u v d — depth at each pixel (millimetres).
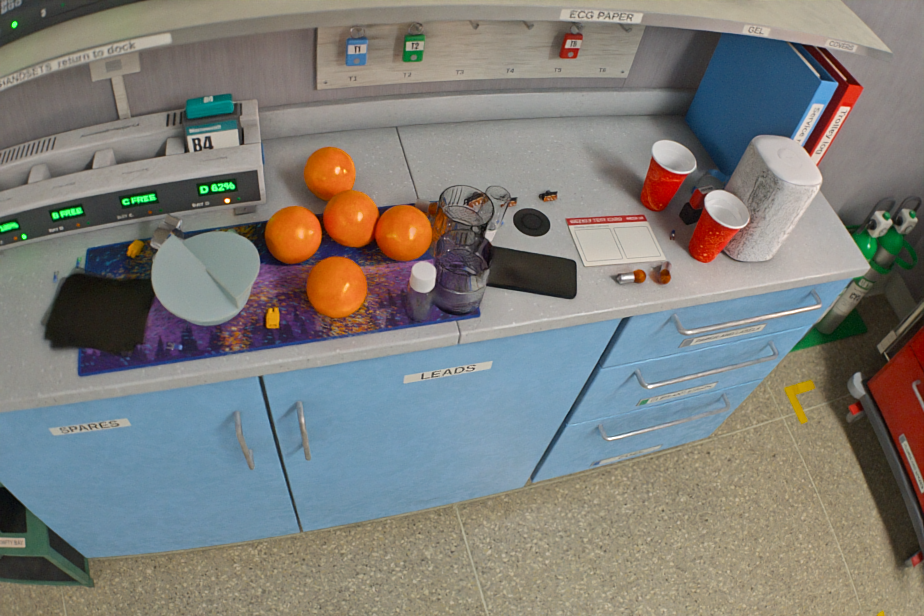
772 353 1391
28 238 871
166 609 1398
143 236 928
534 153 1164
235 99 1016
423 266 858
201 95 986
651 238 1085
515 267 992
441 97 1123
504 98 1163
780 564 1717
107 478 1008
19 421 795
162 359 816
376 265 961
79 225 895
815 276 1113
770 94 1049
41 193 838
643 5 822
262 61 974
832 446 1980
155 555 1472
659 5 832
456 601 1552
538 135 1196
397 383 1007
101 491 1044
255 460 1095
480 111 1174
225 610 1433
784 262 1116
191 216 964
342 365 920
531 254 1011
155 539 1300
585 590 1614
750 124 1118
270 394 929
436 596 1552
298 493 1269
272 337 865
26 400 745
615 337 1109
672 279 1043
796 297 1184
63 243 895
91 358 796
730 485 1849
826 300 1245
